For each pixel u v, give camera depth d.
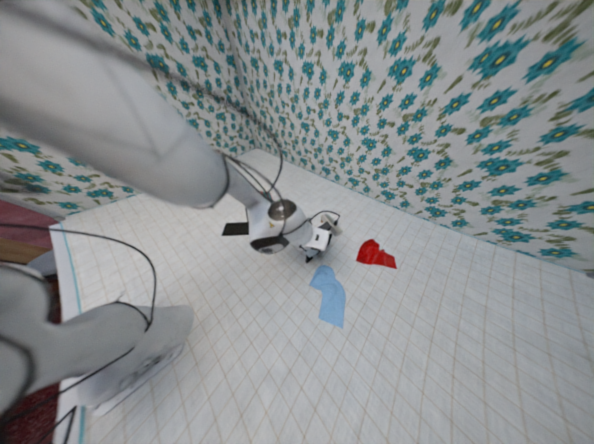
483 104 0.480
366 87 0.607
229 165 0.259
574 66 0.411
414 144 0.607
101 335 0.297
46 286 0.283
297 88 0.791
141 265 0.636
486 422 0.384
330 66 0.650
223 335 0.471
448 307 0.509
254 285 0.563
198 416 0.385
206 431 0.373
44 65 0.111
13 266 0.280
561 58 0.412
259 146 1.330
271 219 0.305
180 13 0.770
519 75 0.439
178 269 0.617
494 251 0.632
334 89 0.681
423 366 0.425
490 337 0.468
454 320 0.488
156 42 0.753
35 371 0.229
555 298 0.535
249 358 0.435
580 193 0.492
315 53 0.663
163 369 0.437
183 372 0.429
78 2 0.640
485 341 0.462
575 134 0.447
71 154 0.140
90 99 0.121
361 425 0.369
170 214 0.827
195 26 0.810
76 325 0.275
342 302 0.514
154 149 0.146
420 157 0.618
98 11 0.662
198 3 0.795
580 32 0.395
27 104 0.116
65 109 0.119
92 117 0.124
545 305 0.522
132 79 0.137
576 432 0.391
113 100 0.126
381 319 0.486
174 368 0.435
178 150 0.159
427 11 0.465
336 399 0.388
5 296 0.243
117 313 0.327
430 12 0.463
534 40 0.415
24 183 0.134
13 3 0.087
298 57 0.715
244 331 0.474
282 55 0.760
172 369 0.435
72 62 0.116
